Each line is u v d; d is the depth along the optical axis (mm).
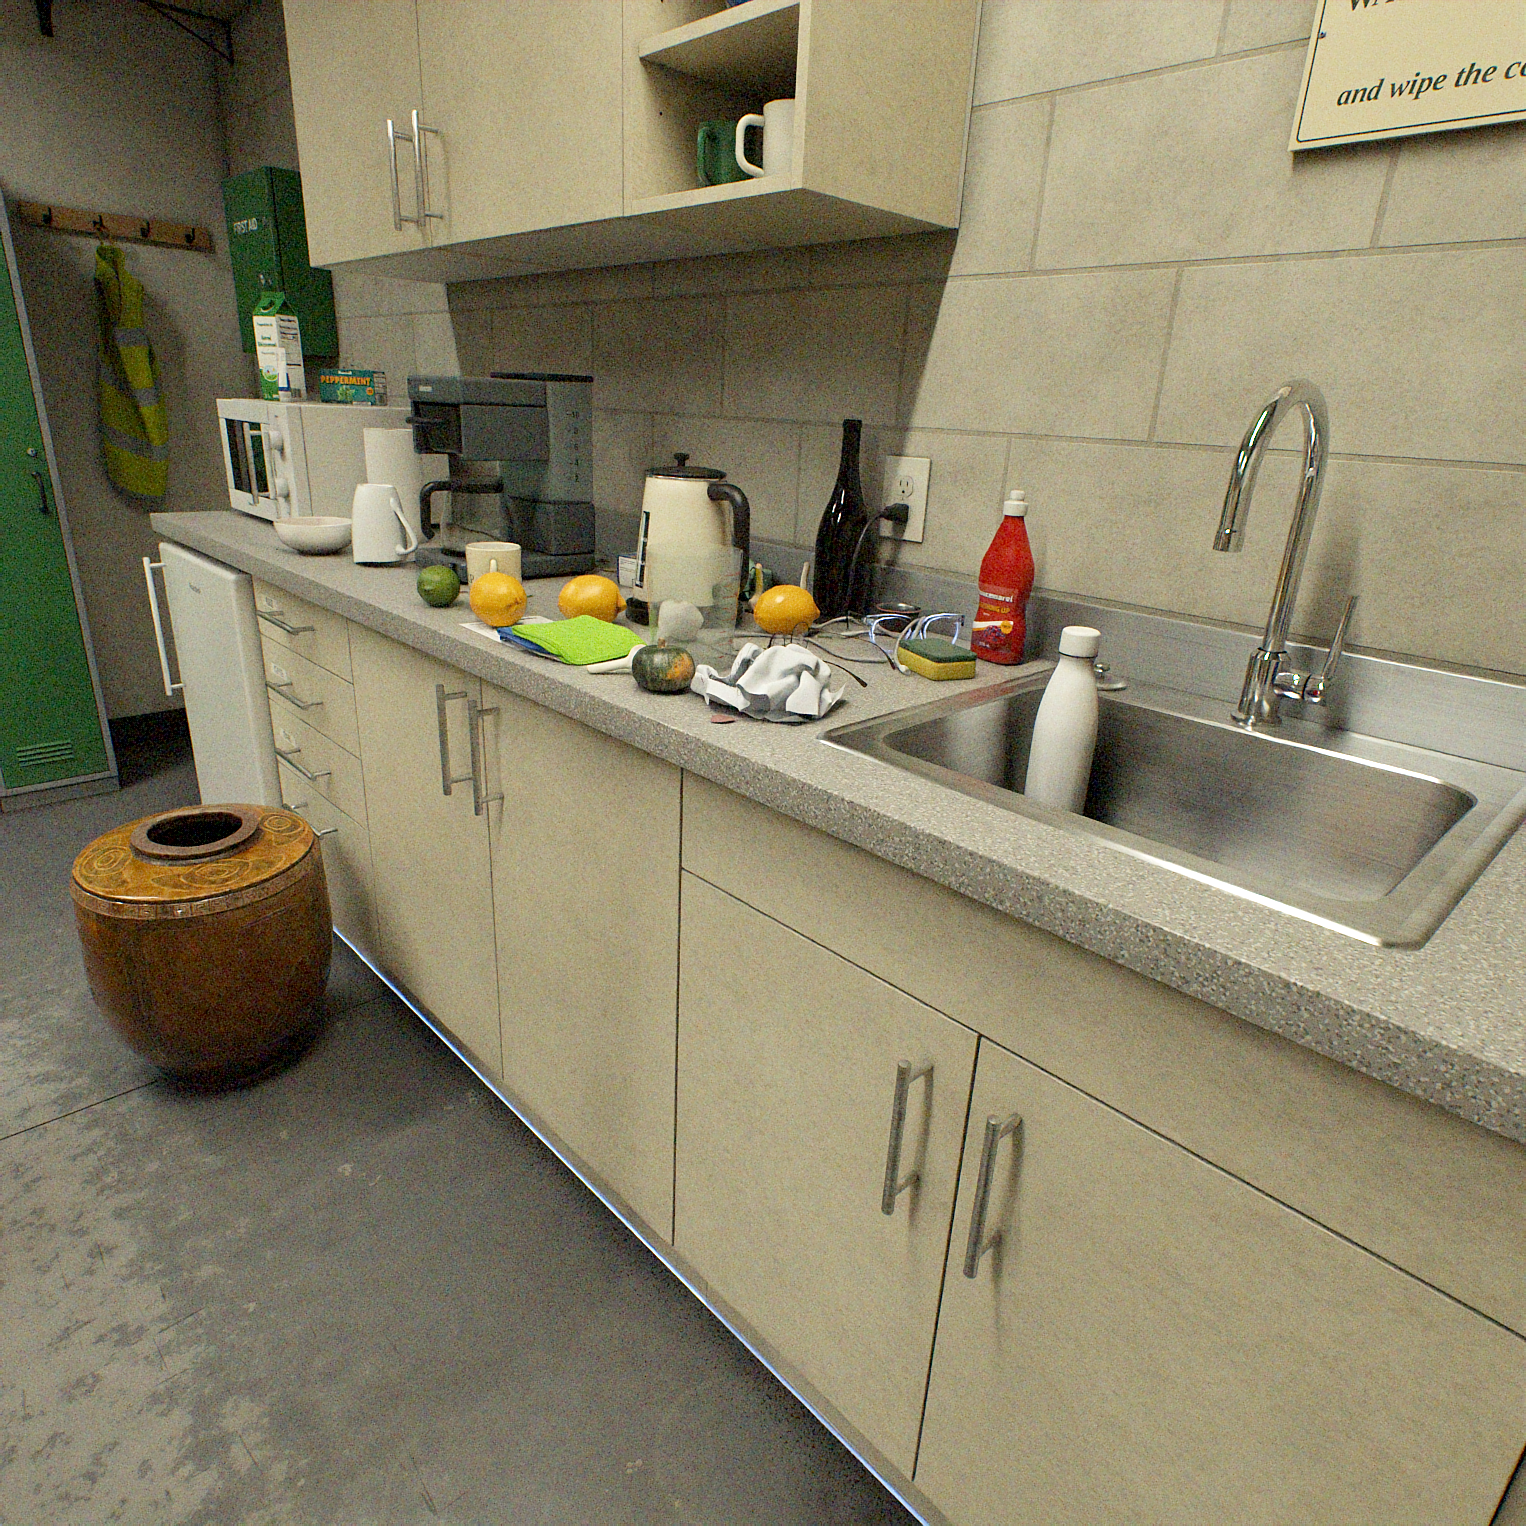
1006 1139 832
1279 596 1044
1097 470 1247
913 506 1459
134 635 3314
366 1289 1391
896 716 1048
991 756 1157
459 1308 1369
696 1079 1168
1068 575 1306
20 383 2575
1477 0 882
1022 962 780
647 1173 1306
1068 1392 841
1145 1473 798
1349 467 1044
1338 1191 634
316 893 1746
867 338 1462
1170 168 1110
